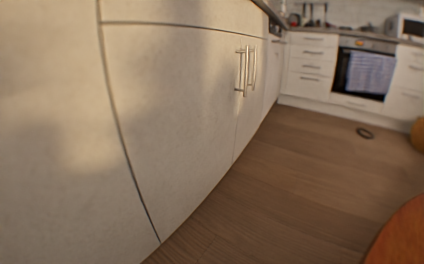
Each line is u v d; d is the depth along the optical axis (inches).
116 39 7.10
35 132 4.92
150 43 8.75
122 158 8.79
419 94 23.07
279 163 32.77
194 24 11.35
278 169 31.04
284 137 42.47
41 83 4.88
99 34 6.40
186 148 13.93
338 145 34.29
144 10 7.87
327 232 15.30
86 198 7.14
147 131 9.98
